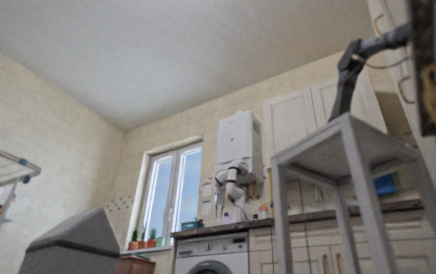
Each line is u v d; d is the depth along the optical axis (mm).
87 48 3186
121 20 2876
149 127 4246
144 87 3653
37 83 3539
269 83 3388
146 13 2798
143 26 2919
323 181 1277
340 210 1267
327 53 3090
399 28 1013
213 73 3400
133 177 3886
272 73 3358
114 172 4157
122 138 4452
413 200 1547
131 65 3358
